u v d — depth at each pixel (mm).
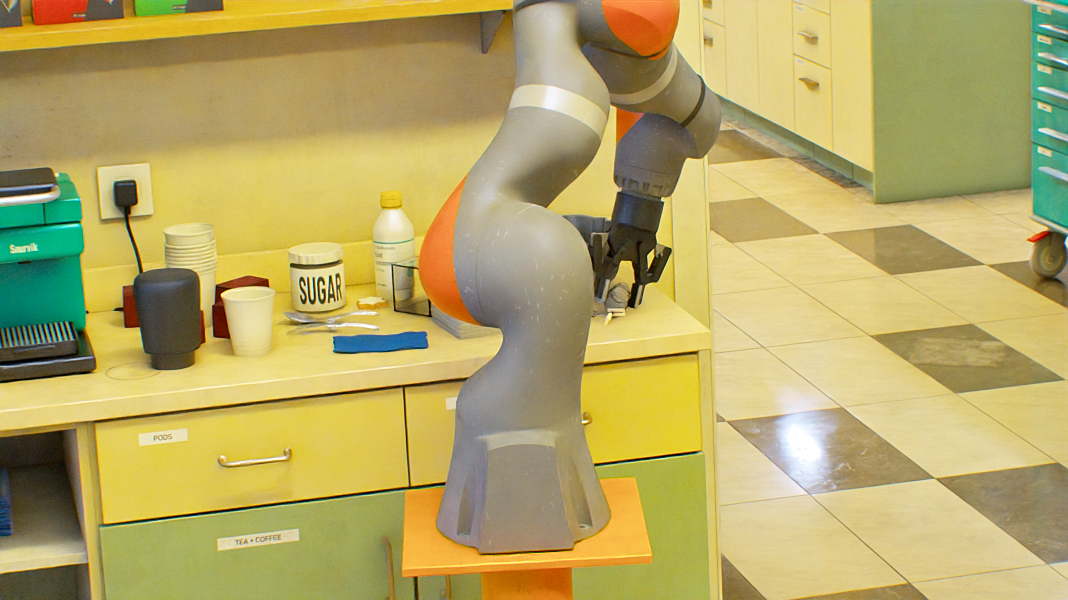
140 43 4193
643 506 4010
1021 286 7727
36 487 4169
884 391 6762
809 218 8730
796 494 6007
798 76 9517
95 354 4002
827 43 9183
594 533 3575
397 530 3924
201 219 4279
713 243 8450
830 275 7969
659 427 3988
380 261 4221
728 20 10254
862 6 8812
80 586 4193
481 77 4338
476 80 4337
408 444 3899
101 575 3851
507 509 3501
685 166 4451
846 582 5448
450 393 3896
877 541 5678
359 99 4298
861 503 5925
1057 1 7467
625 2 3617
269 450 3849
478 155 4367
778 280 7940
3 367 3861
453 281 3514
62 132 4195
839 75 9098
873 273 7966
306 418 3852
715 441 4576
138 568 3841
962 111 8889
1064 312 7423
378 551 3924
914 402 6655
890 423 6494
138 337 4088
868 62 8811
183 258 4076
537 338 3490
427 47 4306
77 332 4024
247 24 4025
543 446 3481
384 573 3934
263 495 3862
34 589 4337
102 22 4025
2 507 3945
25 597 4337
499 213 3511
